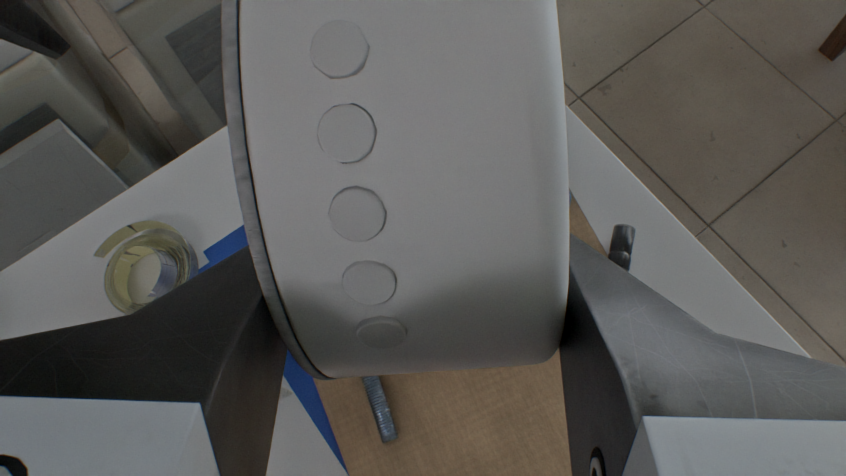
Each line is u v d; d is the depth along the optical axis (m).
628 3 1.611
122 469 0.069
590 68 1.551
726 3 1.599
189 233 0.472
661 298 0.106
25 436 0.071
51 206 0.705
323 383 0.426
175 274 0.442
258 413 0.102
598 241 0.451
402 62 0.090
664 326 0.097
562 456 0.404
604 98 1.521
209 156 0.494
